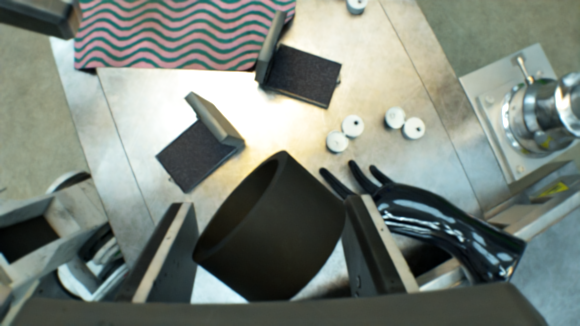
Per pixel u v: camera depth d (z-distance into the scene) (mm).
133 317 57
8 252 519
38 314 56
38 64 1366
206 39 500
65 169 1325
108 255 689
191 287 113
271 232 96
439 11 1433
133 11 503
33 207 586
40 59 1369
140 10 503
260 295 102
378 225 103
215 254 97
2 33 1377
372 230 100
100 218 670
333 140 469
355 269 103
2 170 1316
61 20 84
